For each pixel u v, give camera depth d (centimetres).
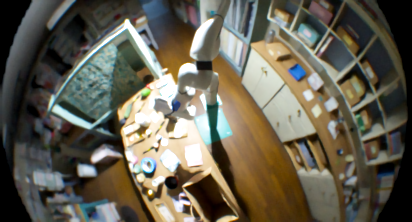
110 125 194.7
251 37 122.3
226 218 41.7
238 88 196.8
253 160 153.4
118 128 162.7
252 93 174.8
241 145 163.3
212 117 118.5
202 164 77.0
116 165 164.4
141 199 141.4
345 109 59.5
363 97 30.3
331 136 69.0
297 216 102.3
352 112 41.0
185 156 79.9
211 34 30.0
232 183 144.7
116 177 155.9
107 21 239.7
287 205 116.6
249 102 185.9
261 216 117.7
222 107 187.0
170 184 70.7
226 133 170.6
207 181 72.2
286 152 150.2
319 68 78.0
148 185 73.1
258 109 180.2
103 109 105.1
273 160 149.1
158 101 46.0
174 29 287.5
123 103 101.7
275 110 135.5
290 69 98.7
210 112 103.1
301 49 89.2
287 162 144.2
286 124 123.6
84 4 123.3
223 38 191.1
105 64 71.7
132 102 100.7
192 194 50.7
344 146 61.0
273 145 157.3
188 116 53.9
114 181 152.9
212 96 77.8
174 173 75.9
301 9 47.4
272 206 121.5
